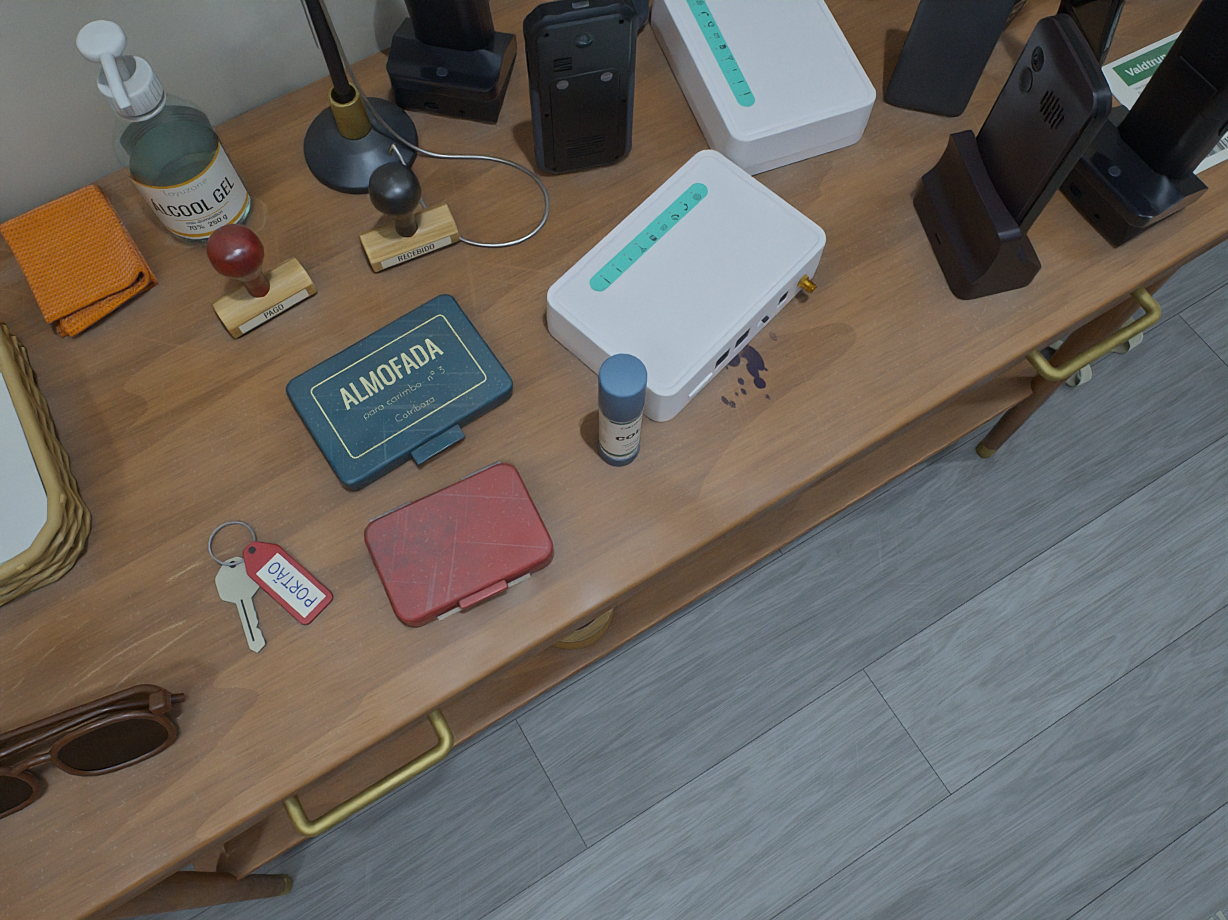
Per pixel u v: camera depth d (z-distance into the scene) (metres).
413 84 0.605
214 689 0.504
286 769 0.490
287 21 0.604
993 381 1.199
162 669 0.508
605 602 0.521
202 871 1.005
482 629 0.514
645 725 1.269
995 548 1.352
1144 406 1.427
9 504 0.531
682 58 0.622
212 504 0.541
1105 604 1.322
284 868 1.211
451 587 0.500
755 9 0.620
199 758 0.492
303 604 0.516
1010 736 1.261
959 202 0.566
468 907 1.193
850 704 1.277
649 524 0.535
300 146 0.629
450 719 1.058
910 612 1.320
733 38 0.611
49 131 0.579
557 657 1.081
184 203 0.557
